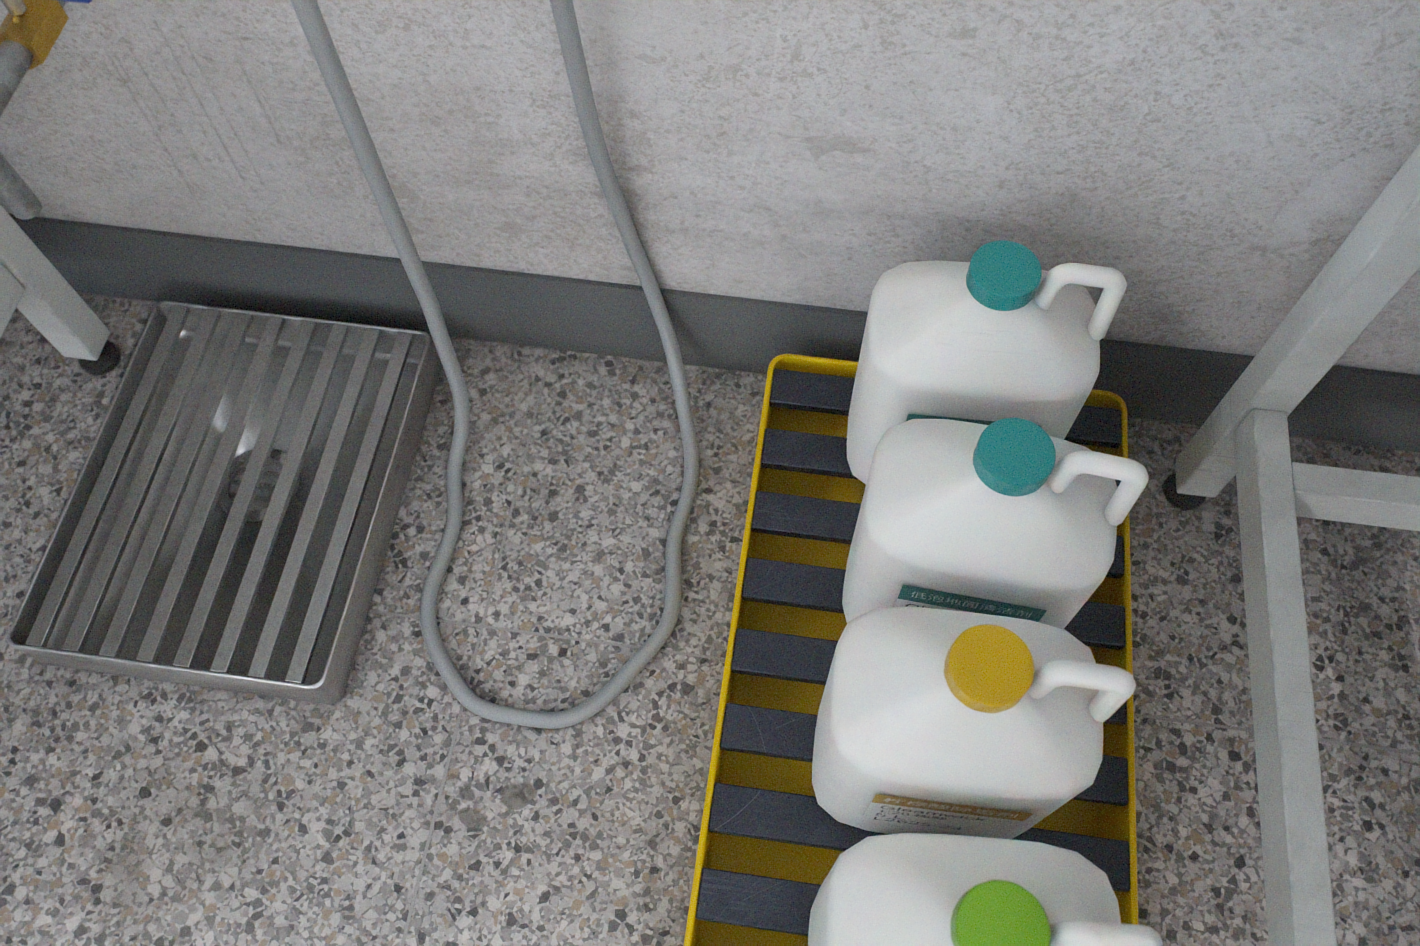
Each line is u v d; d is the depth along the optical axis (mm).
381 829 1027
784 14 816
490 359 1254
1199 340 1090
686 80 886
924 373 883
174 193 1111
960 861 705
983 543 806
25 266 1090
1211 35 781
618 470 1191
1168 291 1031
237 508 1106
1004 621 789
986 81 845
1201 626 1112
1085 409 1108
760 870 1004
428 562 1145
